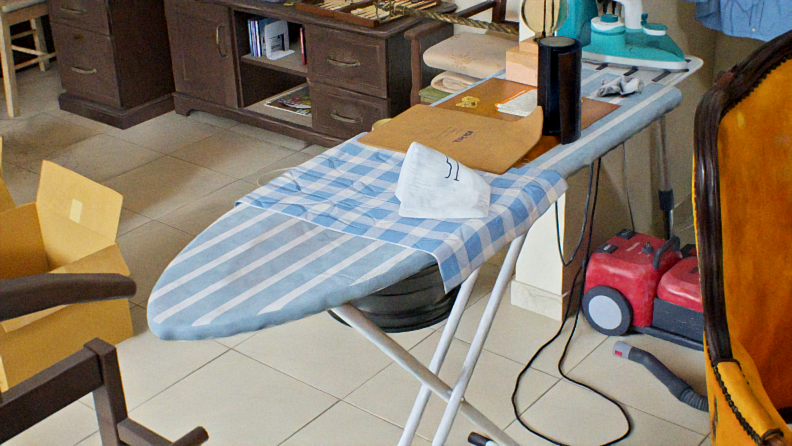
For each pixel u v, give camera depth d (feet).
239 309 4.860
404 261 5.210
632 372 9.431
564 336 9.967
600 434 8.692
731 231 5.459
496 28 11.029
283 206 5.771
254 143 14.291
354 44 12.751
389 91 12.759
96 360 4.416
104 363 4.420
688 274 9.573
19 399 4.165
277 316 4.873
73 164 13.883
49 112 15.584
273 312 4.864
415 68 11.323
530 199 5.785
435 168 5.727
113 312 9.971
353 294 5.053
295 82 15.195
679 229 11.742
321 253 5.299
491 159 6.175
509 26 10.947
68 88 15.444
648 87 7.176
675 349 9.719
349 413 9.053
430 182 5.718
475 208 5.584
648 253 9.820
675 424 8.782
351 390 9.341
